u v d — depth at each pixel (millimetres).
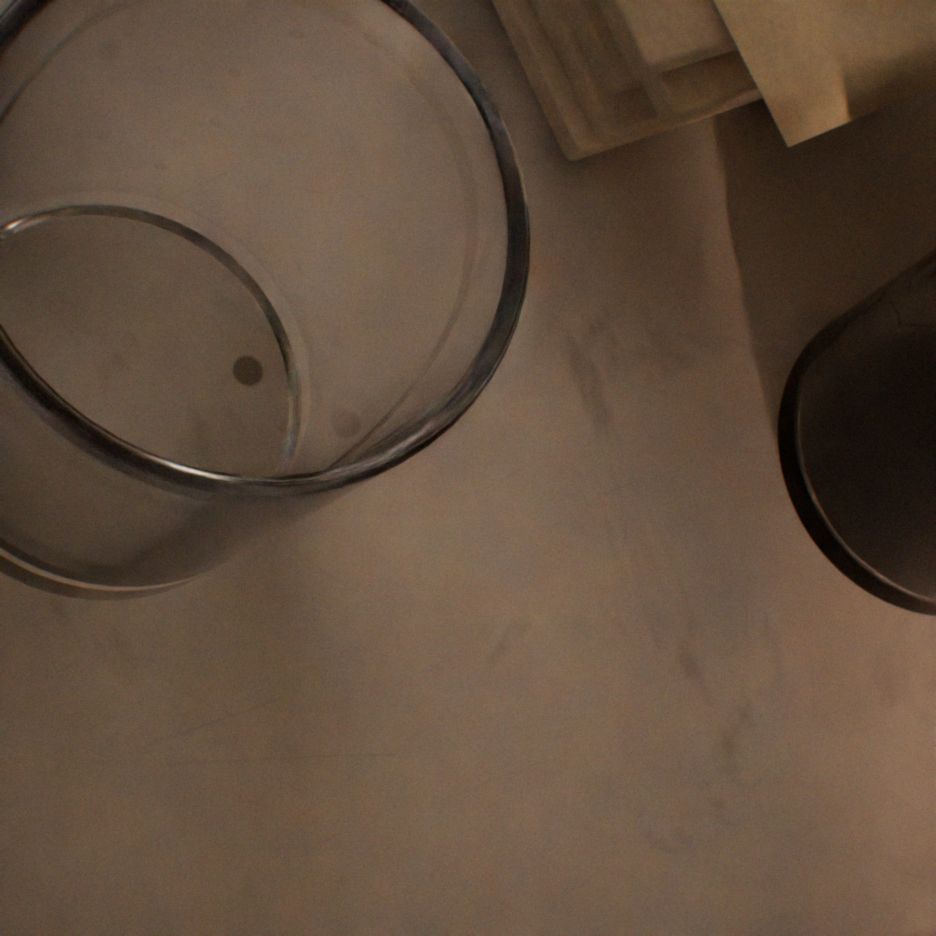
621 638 357
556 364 365
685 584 362
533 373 364
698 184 381
